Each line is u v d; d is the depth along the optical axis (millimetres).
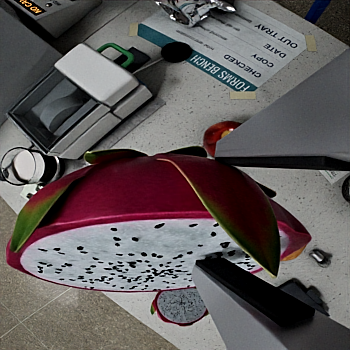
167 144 427
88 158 74
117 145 440
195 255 65
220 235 55
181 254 63
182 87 425
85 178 57
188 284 98
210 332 404
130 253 59
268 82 402
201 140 418
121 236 50
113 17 454
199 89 421
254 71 406
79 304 1235
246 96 407
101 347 1210
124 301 431
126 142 438
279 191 396
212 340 403
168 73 430
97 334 1215
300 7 1091
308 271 382
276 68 400
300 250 375
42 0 418
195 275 61
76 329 1236
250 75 407
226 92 413
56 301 1259
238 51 411
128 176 54
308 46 391
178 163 56
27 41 350
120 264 66
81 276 75
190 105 422
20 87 431
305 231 64
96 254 58
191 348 408
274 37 401
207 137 358
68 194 51
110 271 72
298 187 391
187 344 410
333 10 1064
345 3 1056
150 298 424
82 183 55
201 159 60
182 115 424
